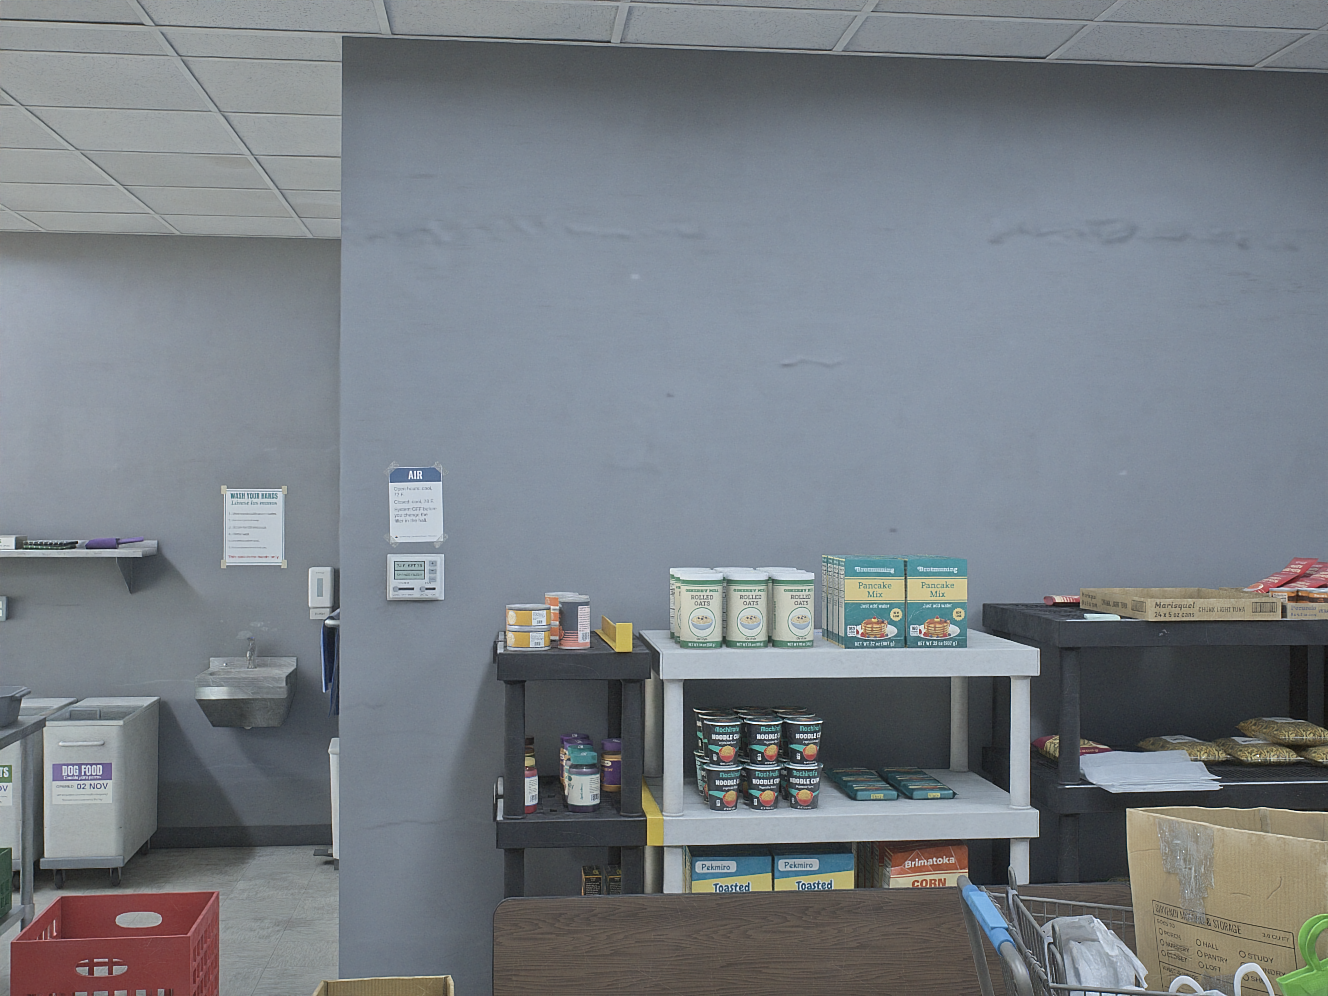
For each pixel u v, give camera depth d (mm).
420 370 3987
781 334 4096
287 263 7077
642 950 3394
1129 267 4206
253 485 7061
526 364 4018
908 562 3584
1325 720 4204
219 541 7044
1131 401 4207
